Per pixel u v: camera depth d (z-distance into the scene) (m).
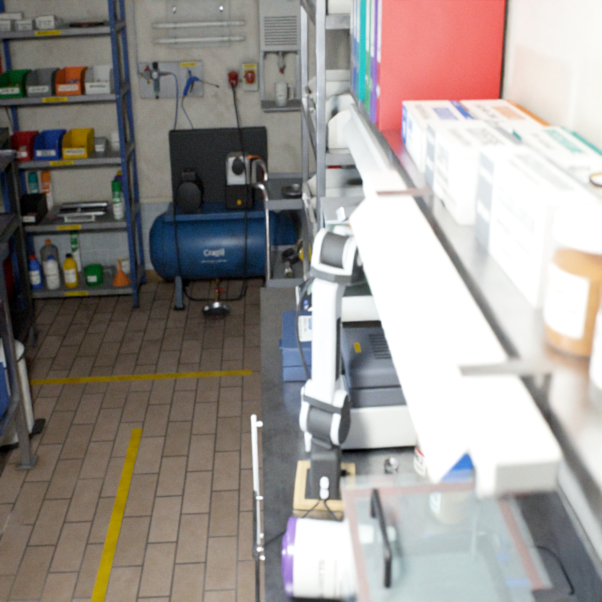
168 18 4.420
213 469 3.215
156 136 4.660
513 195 0.901
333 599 1.275
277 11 4.171
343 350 1.674
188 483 3.134
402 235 0.984
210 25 4.417
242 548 2.795
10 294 4.724
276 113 4.659
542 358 0.688
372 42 1.657
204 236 4.479
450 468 1.400
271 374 1.936
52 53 4.454
